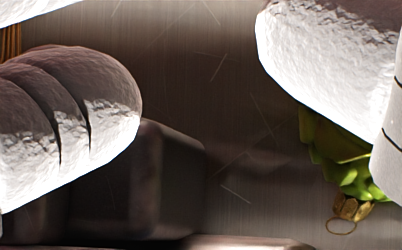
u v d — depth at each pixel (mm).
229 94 363
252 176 362
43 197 265
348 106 113
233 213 363
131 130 131
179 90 368
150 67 371
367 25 109
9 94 117
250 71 362
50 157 120
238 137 363
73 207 289
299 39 116
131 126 130
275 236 360
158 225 292
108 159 132
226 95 364
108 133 126
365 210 338
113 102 126
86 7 377
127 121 129
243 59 362
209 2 365
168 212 300
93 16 376
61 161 123
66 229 291
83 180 289
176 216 310
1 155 115
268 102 360
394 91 107
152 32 370
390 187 112
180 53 368
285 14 118
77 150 123
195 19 366
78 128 122
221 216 364
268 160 360
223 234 364
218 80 364
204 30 366
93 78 124
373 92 109
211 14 365
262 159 361
